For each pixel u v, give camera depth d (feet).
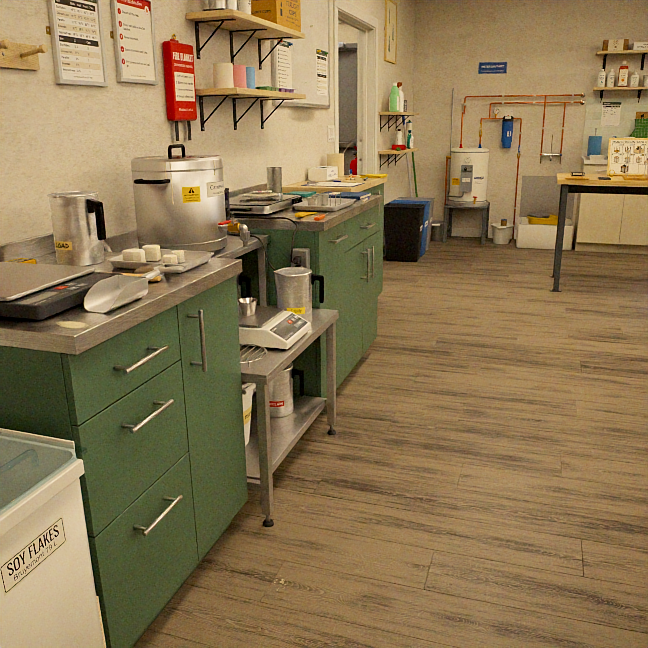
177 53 8.286
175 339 5.220
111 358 4.433
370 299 11.360
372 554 6.522
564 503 7.326
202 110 9.265
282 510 7.295
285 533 6.881
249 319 7.341
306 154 13.501
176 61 8.283
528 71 22.005
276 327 7.230
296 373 8.371
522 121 22.531
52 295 4.444
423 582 6.106
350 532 6.882
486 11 21.881
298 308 7.878
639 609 5.685
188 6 8.677
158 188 6.861
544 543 6.635
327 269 8.873
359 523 7.036
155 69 7.996
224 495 6.346
